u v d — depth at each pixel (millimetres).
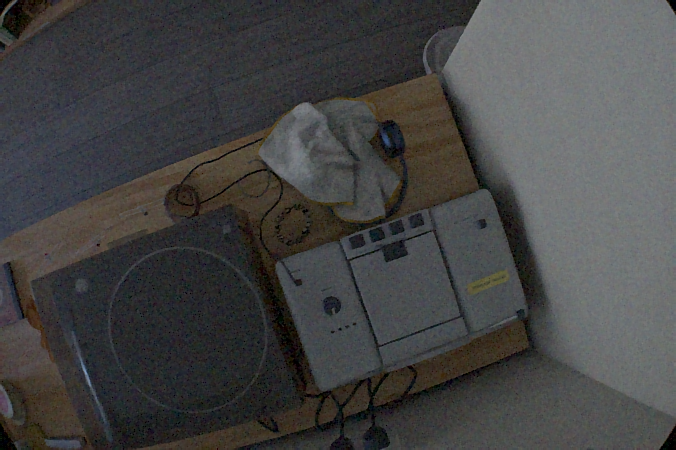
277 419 919
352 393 915
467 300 793
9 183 1811
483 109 812
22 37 1761
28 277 934
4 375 923
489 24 656
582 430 540
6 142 1820
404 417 852
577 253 635
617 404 556
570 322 725
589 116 492
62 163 1813
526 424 636
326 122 904
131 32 1835
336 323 792
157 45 1831
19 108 1826
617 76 410
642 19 327
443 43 1659
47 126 1821
